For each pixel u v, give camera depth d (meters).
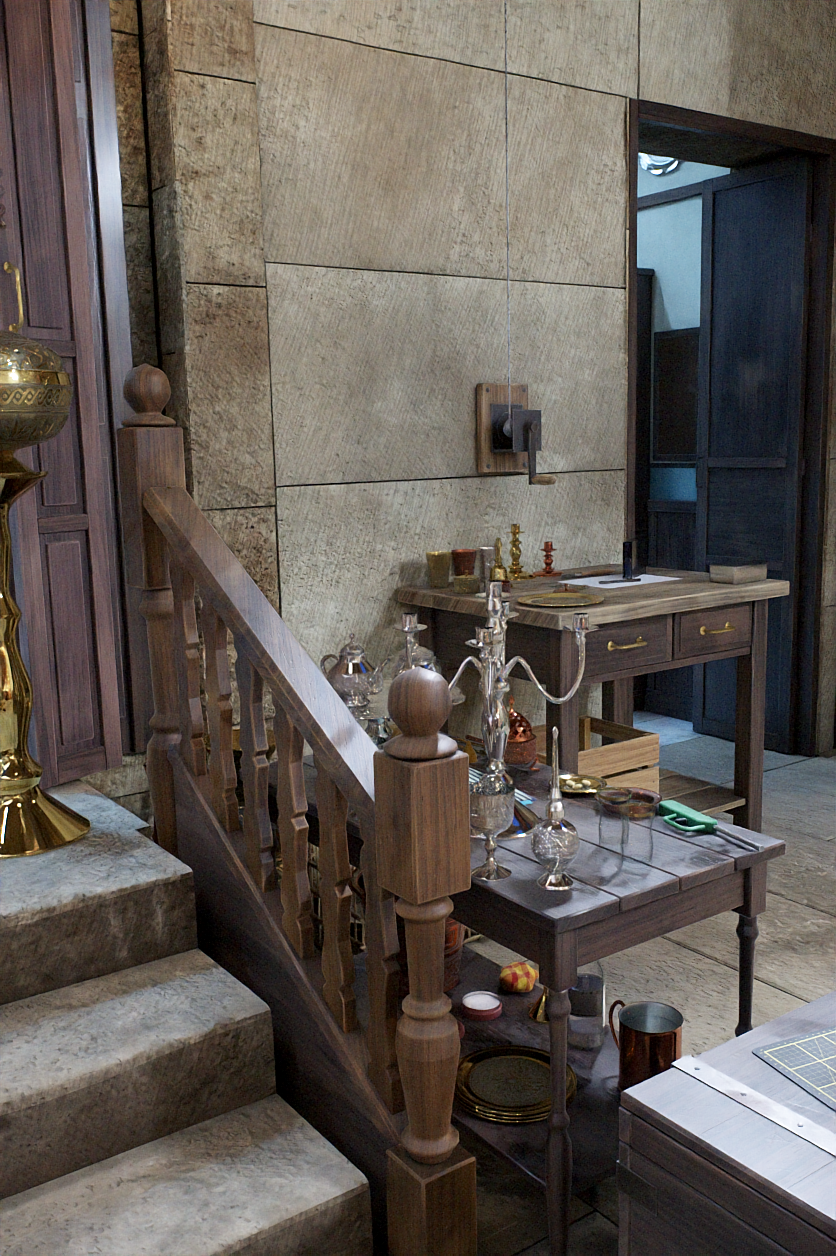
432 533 3.344
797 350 4.321
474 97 3.239
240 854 2.130
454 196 3.241
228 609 1.983
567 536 3.648
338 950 1.867
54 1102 1.769
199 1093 1.918
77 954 2.083
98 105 2.762
